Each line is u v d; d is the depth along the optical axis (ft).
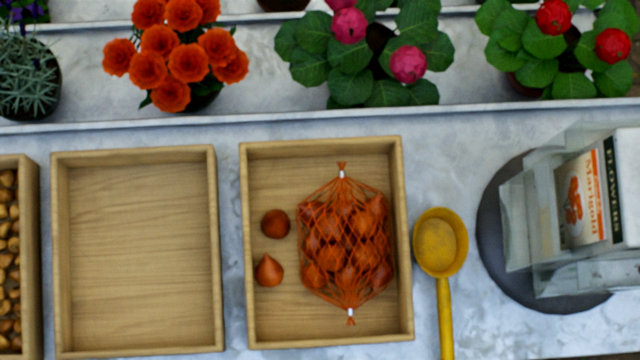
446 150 4.448
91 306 4.234
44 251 4.287
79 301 4.234
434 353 4.312
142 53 4.460
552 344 4.345
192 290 4.268
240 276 4.317
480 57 5.341
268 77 5.262
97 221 4.289
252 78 5.257
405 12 4.674
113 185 4.316
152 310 4.246
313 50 4.604
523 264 4.195
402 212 4.114
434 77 5.310
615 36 4.485
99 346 4.211
